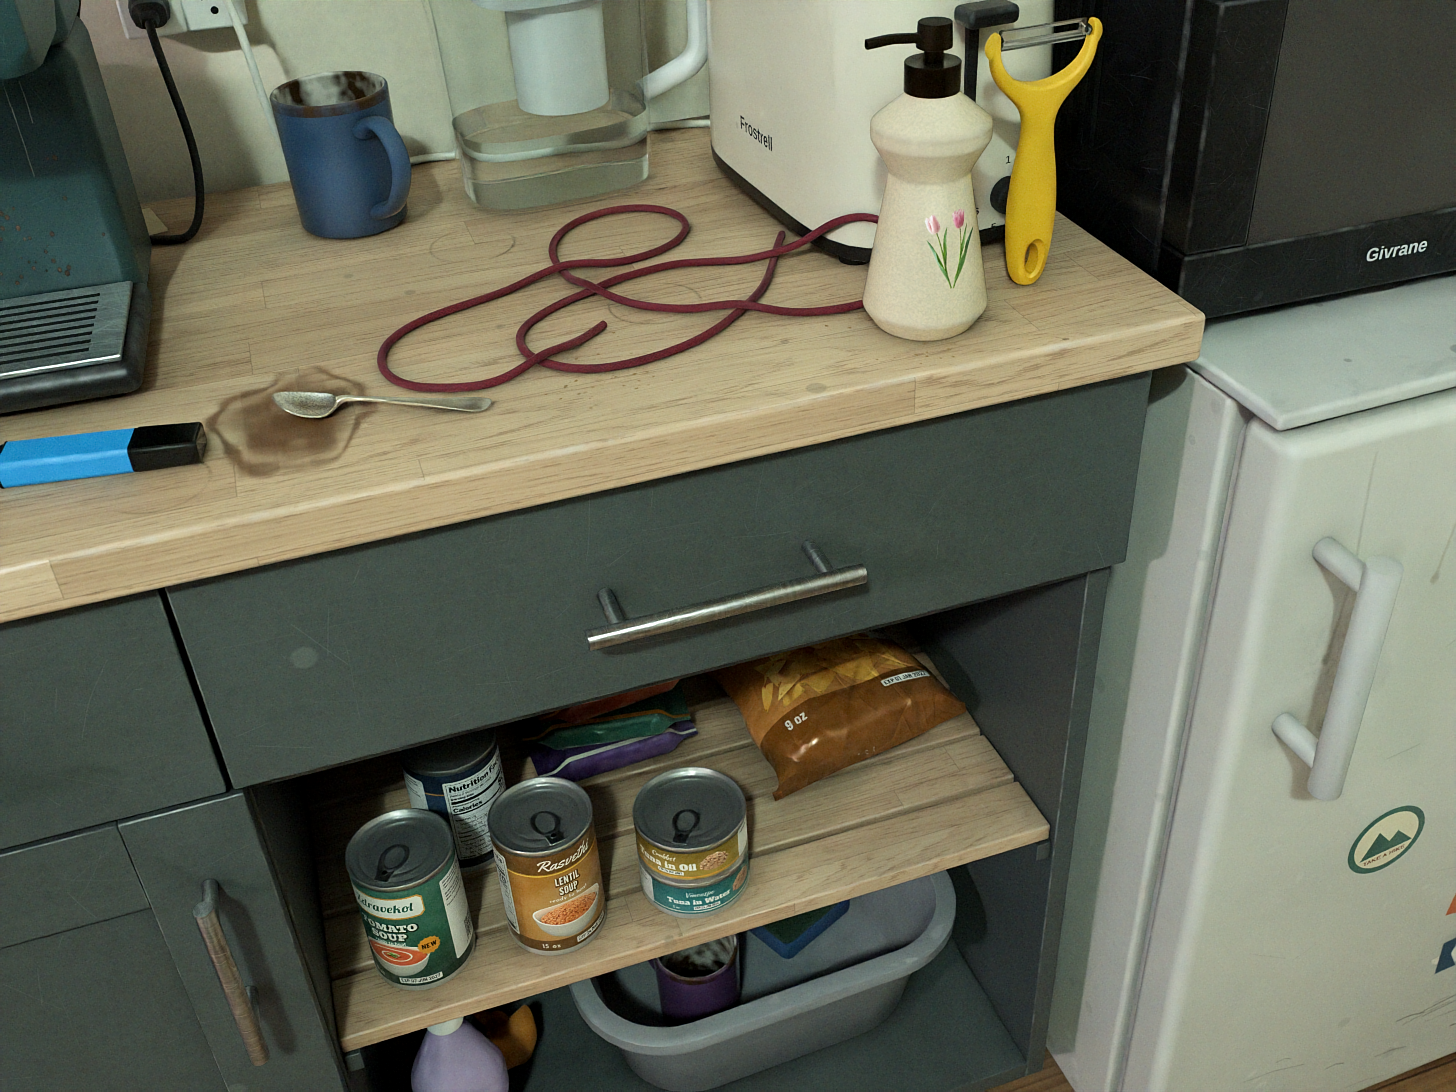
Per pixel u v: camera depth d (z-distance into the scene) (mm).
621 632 794
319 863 1143
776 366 814
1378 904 1181
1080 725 1065
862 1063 1309
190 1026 918
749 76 958
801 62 880
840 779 1183
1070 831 1132
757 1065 1292
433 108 1152
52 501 731
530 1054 1319
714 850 1035
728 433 778
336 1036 997
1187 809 1061
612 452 760
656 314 877
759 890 1090
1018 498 895
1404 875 1170
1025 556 925
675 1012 1311
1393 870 1159
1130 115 917
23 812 780
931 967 1393
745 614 873
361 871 984
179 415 799
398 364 838
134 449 742
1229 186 872
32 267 869
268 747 810
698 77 1210
